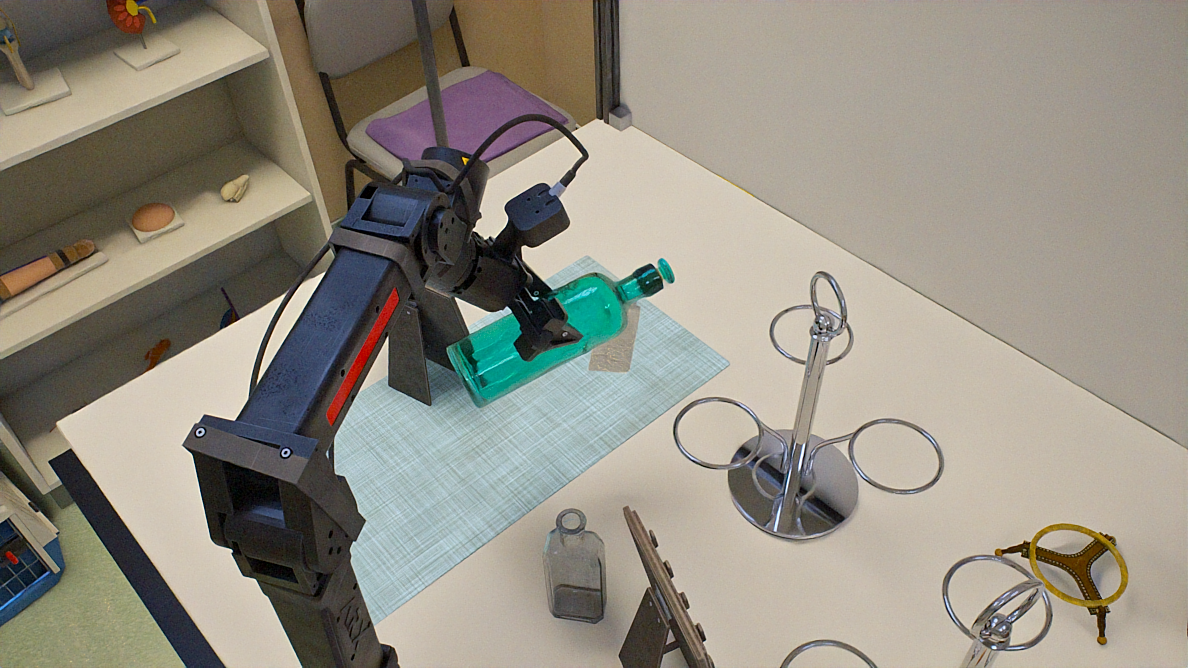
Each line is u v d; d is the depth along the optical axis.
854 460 1.004
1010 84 1.111
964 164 1.213
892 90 1.237
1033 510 1.133
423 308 1.182
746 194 1.541
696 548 1.111
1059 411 1.230
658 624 0.908
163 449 1.230
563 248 1.467
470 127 2.400
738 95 1.448
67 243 2.140
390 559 1.111
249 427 0.648
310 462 0.630
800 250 1.448
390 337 1.231
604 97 1.645
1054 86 1.074
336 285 0.731
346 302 0.720
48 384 2.350
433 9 2.488
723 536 1.121
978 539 1.109
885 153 1.297
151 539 1.140
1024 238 1.204
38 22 1.948
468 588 1.085
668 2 1.457
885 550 1.102
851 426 1.223
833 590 1.071
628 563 1.100
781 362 1.299
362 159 2.434
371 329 0.723
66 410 2.293
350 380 0.707
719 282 1.407
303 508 0.648
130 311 2.439
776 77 1.373
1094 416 1.223
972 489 1.155
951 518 1.128
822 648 1.026
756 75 1.399
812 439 1.200
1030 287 1.235
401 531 1.136
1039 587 0.715
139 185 2.275
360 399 1.274
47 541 2.038
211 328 2.463
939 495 1.150
